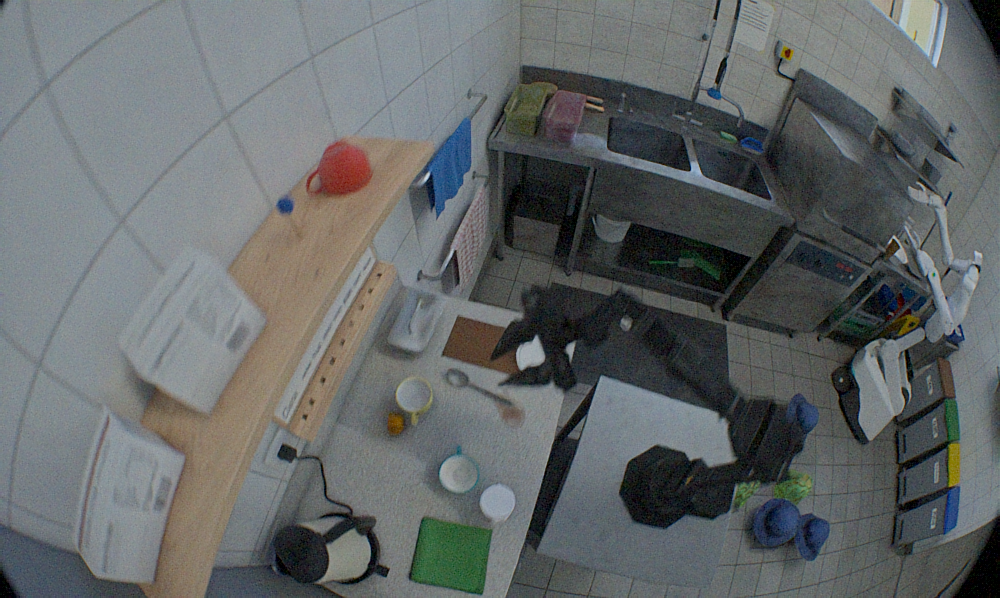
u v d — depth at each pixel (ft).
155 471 0.715
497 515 1.964
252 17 1.033
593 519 2.187
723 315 6.456
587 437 2.572
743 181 5.428
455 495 2.324
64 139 0.441
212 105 1.061
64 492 0.432
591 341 1.493
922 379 3.467
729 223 4.676
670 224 5.159
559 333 1.520
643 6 4.234
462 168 3.545
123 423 0.664
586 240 6.826
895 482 3.247
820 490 3.948
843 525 3.291
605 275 7.134
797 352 5.782
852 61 2.843
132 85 0.646
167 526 0.707
